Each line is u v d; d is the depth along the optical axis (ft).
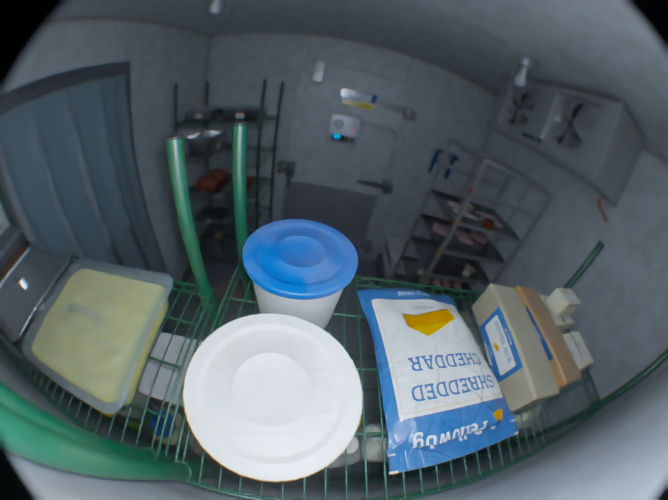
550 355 1.158
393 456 0.755
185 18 2.061
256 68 4.680
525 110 2.749
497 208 5.635
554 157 2.321
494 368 1.293
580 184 2.894
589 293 2.665
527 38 1.302
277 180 7.177
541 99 2.323
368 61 4.723
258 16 2.724
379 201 7.784
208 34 3.556
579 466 0.350
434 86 5.107
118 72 1.707
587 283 2.738
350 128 5.753
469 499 0.607
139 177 3.562
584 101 1.540
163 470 0.423
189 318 5.766
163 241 5.089
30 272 0.647
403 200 7.747
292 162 6.446
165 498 0.374
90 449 0.180
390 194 7.601
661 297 1.146
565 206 3.338
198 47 3.531
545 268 3.854
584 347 1.369
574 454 0.522
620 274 2.024
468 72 4.140
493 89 4.616
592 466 0.273
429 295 1.645
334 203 7.458
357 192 7.200
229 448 0.449
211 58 4.206
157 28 1.913
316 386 0.663
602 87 1.066
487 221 4.465
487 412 0.878
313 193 7.197
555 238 3.623
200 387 0.554
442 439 0.782
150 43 2.029
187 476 0.565
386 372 1.068
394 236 8.522
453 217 4.467
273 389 0.623
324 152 6.302
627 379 1.453
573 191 3.095
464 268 5.827
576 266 3.038
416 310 1.442
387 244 8.140
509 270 5.001
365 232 8.245
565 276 3.292
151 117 3.254
